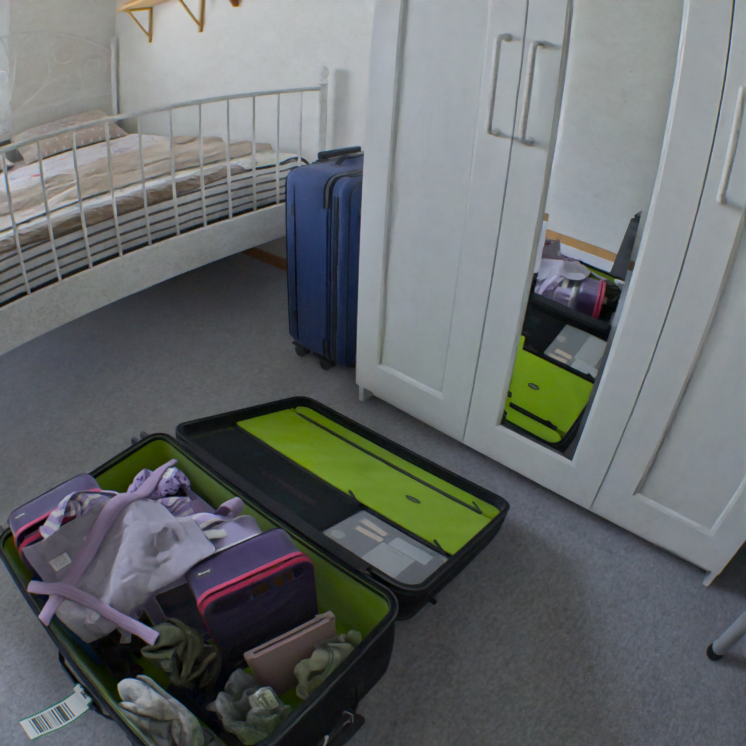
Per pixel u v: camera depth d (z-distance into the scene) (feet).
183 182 5.224
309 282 5.241
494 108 3.133
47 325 4.347
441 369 4.538
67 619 2.285
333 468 4.039
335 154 5.065
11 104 7.321
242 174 5.763
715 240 2.633
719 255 2.656
